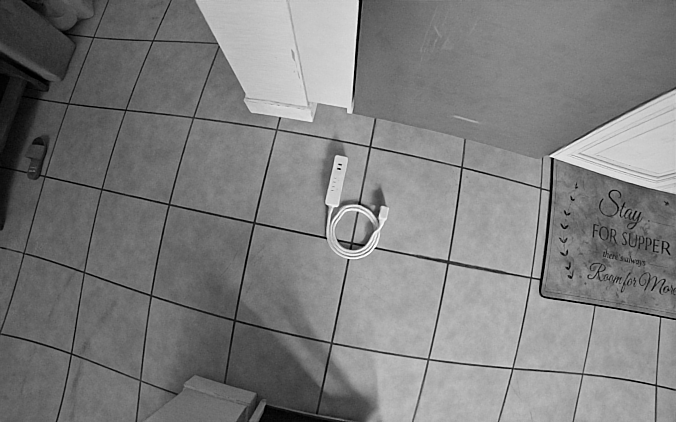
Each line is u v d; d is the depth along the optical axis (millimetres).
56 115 1054
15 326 960
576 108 603
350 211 1009
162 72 1069
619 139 682
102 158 1031
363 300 979
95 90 1065
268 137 1036
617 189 1012
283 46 666
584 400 932
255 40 655
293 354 959
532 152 881
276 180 1020
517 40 475
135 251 994
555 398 935
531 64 522
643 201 1007
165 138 1038
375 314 974
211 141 1035
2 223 1004
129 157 1031
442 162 1029
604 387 937
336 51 664
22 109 1058
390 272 988
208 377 948
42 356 948
